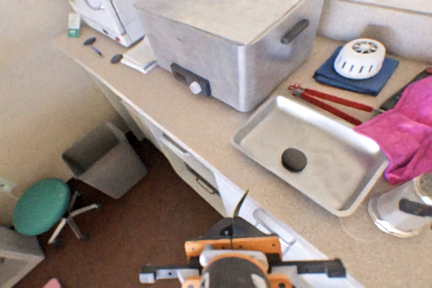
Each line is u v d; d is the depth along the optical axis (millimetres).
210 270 168
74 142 1474
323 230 382
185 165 1428
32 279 1364
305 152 465
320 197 410
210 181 918
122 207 1501
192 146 539
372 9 528
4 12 932
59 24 1081
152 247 1314
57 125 1337
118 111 1499
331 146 460
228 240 202
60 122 1339
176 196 1460
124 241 1370
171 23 513
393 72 531
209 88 583
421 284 319
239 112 566
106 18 794
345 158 440
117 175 1391
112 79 769
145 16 579
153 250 1303
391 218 344
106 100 1469
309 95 517
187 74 597
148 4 574
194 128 569
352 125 479
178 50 574
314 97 511
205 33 452
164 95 664
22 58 1053
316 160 450
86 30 1033
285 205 418
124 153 1323
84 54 910
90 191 1629
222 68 487
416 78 489
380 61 495
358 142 440
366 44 502
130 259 1303
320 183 424
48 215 1171
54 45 1112
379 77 518
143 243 1338
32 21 1007
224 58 458
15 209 1241
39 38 1057
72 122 1391
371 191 400
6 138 1188
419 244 344
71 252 1405
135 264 1282
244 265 163
